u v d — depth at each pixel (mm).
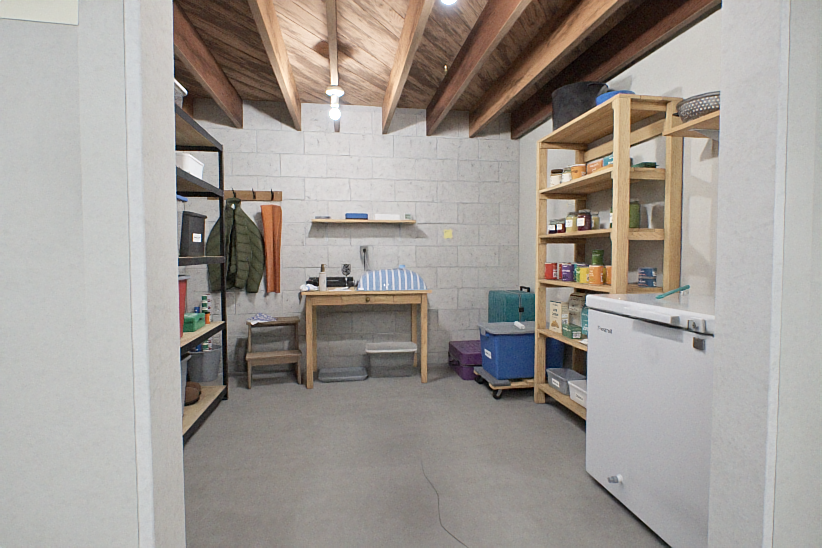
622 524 1654
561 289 3357
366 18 2437
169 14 676
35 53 557
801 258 753
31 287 567
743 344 803
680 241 2163
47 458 579
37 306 569
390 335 4004
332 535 1596
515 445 2344
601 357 1853
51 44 560
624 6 2318
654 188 2341
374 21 2469
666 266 2158
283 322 3540
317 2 2280
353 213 3767
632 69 2507
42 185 565
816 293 761
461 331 4108
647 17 2243
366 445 2349
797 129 741
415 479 1993
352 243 3915
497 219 4120
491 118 3466
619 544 1540
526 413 2813
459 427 2590
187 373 3728
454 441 2397
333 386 3397
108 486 592
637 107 2124
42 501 580
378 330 3986
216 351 3543
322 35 2628
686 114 1823
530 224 3904
